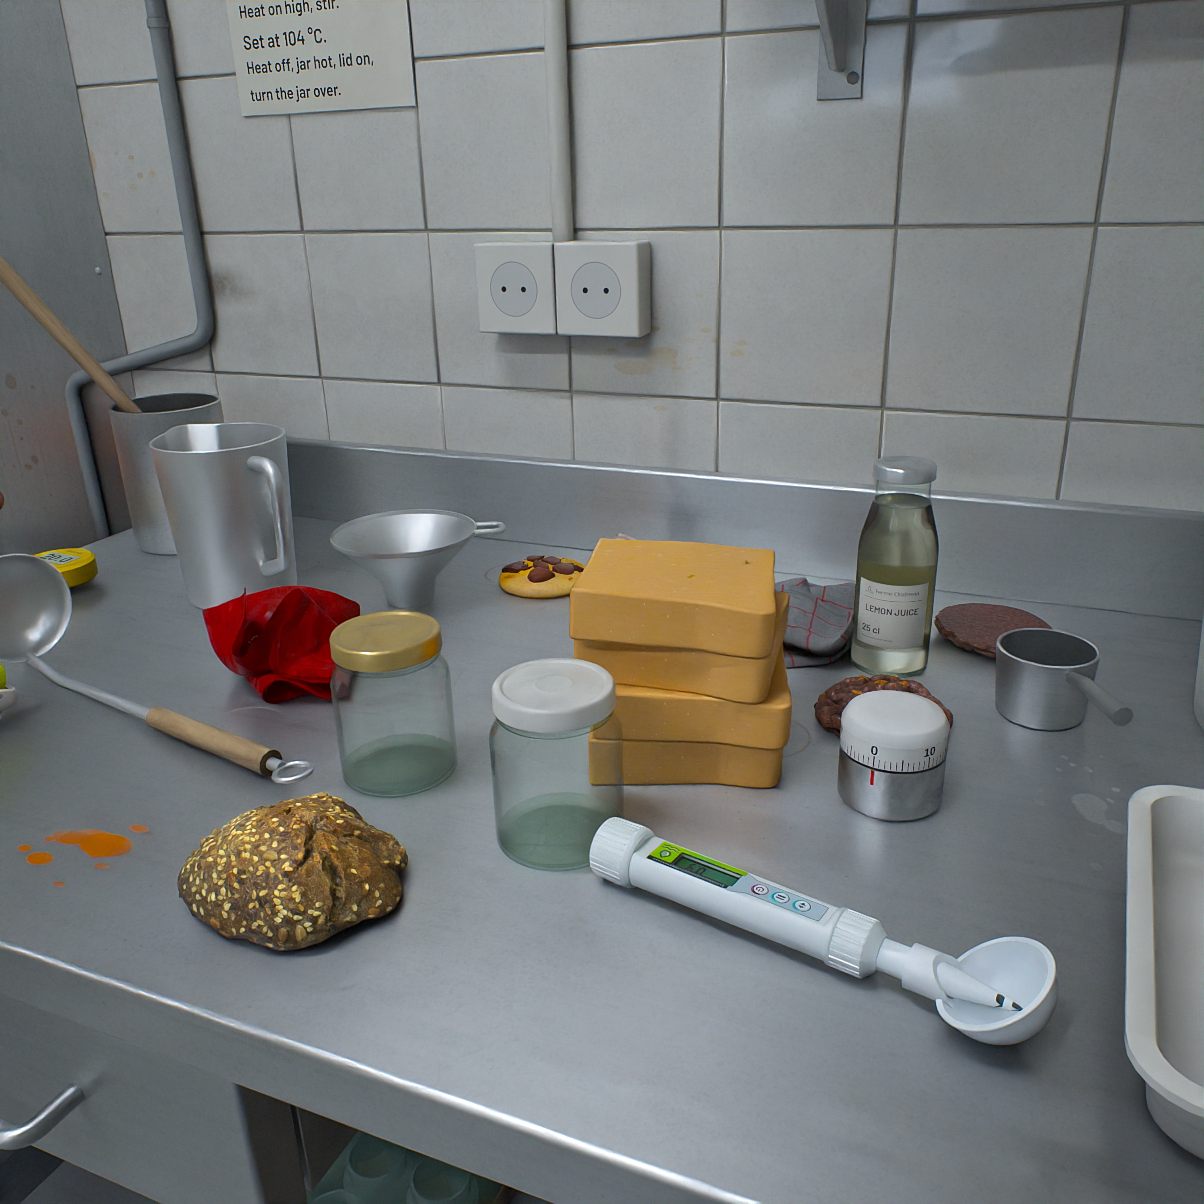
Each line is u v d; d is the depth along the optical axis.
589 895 0.559
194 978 0.508
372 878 0.545
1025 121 0.812
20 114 1.195
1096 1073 0.441
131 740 0.731
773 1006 0.481
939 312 0.886
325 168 1.067
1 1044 0.599
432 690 0.791
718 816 0.625
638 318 0.957
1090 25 0.775
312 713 0.761
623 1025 0.473
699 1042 0.462
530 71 0.950
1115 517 0.868
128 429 1.052
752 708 0.627
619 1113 0.428
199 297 1.165
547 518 1.085
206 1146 0.549
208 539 0.916
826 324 0.926
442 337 1.083
